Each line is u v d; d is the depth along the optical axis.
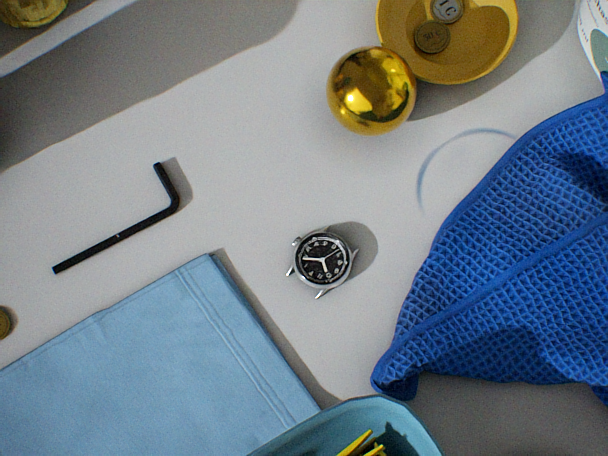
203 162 1.191
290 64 1.213
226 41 1.219
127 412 1.134
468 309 1.145
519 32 1.217
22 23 1.212
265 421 1.131
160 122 1.201
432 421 1.133
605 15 1.131
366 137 1.195
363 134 1.167
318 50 1.215
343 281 1.161
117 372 1.143
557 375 1.124
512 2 1.202
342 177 1.186
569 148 1.183
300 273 1.156
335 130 1.197
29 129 1.201
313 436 1.099
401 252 1.169
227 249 1.172
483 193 1.177
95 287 1.165
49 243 1.176
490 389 1.139
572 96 1.201
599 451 1.125
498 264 1.152
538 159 1.181
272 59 1.214
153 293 1.159
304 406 1.133
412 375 1.138
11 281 1.168
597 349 1.118
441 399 1.138
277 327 1.155
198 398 1.136
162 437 1.129
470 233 1.163
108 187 1.187
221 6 1.227
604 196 1.170
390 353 1.130
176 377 1.141
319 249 1.164
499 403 1.136
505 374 1.129
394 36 1.207
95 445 1.128
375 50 1.156
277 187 1.185
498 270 1.151
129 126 1.201
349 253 1.160
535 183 1.174
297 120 1.200
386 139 1.194
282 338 1.152
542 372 1.126
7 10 1.190
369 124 1.153
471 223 1.167
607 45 1.152
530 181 1.176
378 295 1.160
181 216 1.180
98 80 1.212
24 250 1.174
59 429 1.132
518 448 1.127
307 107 1.202
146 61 1.215
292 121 1.199
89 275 1.168
